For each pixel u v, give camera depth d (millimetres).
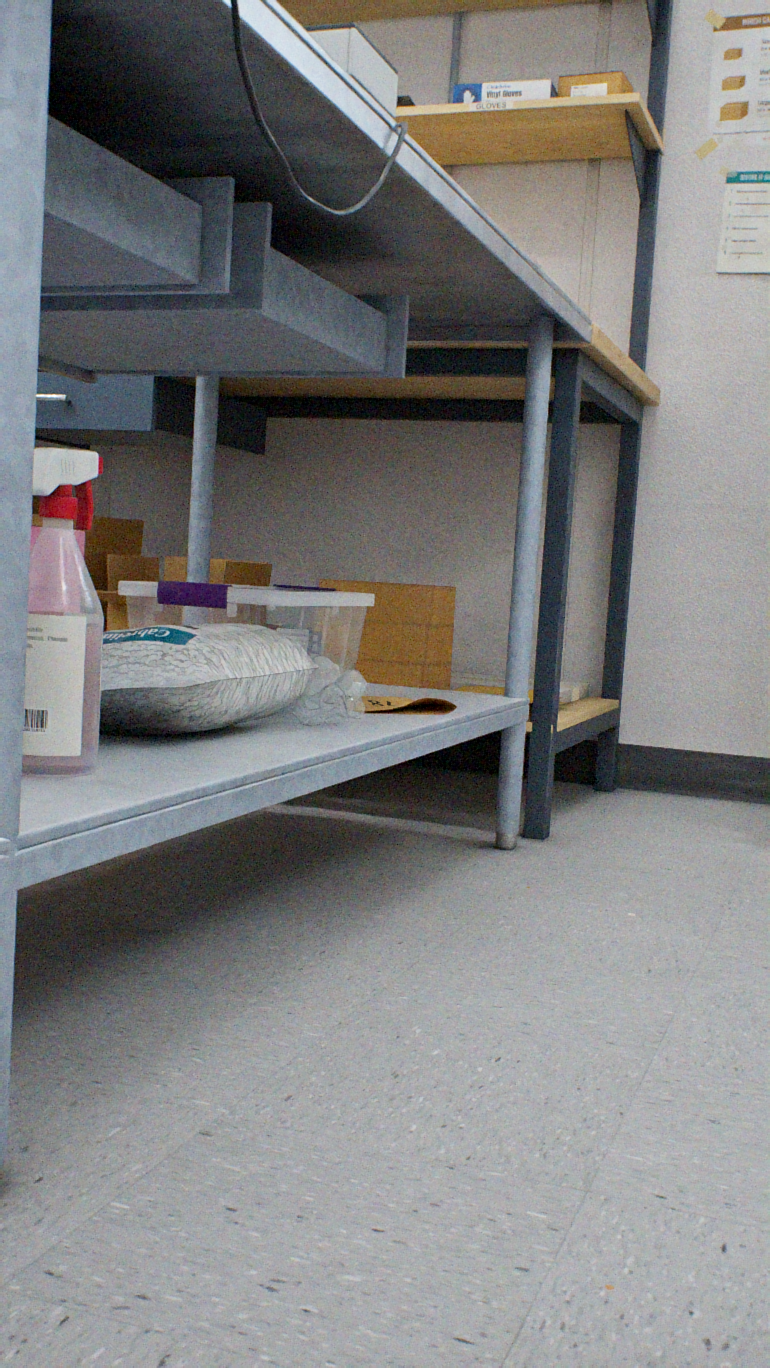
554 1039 1361
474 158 3084
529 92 2797
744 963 1687
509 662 2285
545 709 2408
